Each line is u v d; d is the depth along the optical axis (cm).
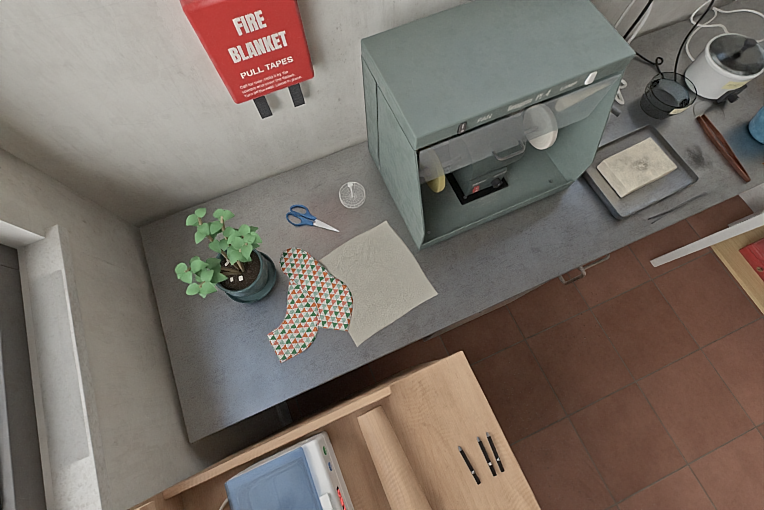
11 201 57.1
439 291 82.3
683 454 141.0
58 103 56.9
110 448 56.3
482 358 153.8
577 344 155.0
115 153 69.6
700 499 136.1
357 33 67.9
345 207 89.5
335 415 60.6
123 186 77.9
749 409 145.7
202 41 53.7
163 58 57.4
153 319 82.3
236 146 81.1
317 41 66.0
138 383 68.6
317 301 81.4
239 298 82.1
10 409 48.8
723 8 108.6
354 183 90.3
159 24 52.9
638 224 86.7
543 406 147.4
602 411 146.4
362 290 82.6
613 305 160.1
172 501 58.8
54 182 68.7
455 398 65.7
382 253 85.4
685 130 95.0
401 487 57.5
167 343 79.6
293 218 88.8
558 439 143.4
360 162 93.6
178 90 63.3
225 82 61.3
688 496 136.5
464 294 82.0
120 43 53.0
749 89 98.9
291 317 80.6
